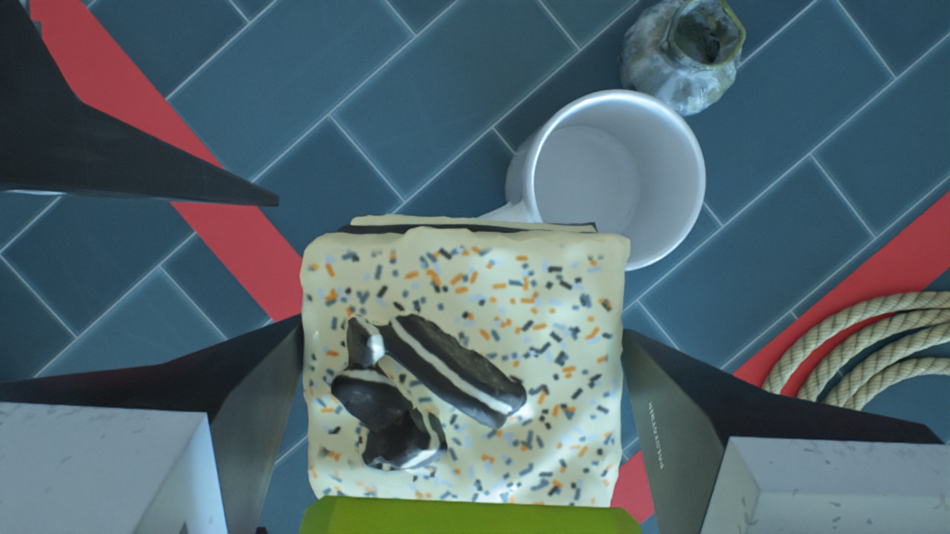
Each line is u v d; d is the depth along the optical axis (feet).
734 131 1.173
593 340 0.469
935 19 1.161
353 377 0.450
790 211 1.190
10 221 1.157
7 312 1.174
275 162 1.158
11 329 1.177
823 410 0.344
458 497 0.485
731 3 1.150
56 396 0.313
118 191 0.397
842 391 1.195
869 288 1.207
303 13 1.134
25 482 0.250
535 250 0.454
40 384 0.321
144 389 0.323
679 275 1.197
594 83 1.158
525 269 0.455
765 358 1.216
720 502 0.308
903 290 1.209
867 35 1.161
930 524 0.278
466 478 0.480
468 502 0.204
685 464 0.355
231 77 1.142
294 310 1.186
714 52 1.103
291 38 1.137
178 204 1.161
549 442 0.481
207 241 1.169
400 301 0.445
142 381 0.334
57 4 1.121
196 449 0.287
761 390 0.372
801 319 1.210
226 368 0.361
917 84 1.172
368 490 0.478
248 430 0.358
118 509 0.241
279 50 1.139
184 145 1.151
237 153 1.155
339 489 0.486
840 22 1.157
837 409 0.347
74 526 0.232
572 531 0.195
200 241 1.169
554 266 0.455
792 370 1.188
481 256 0.452
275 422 0.413
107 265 1.170
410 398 0.463
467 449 0.477
